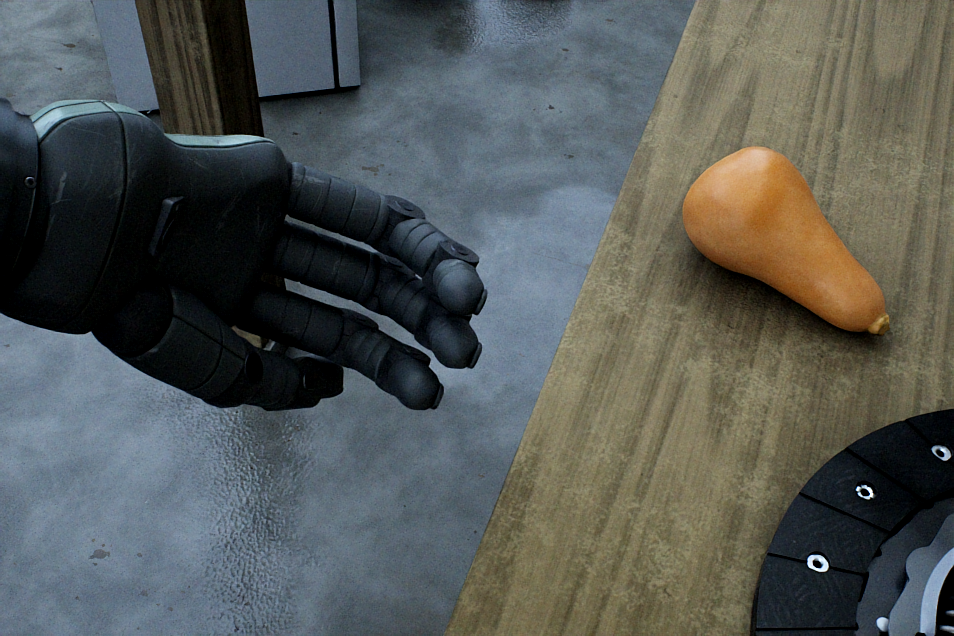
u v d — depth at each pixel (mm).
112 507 1507
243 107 1355
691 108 699
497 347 1714
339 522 1501
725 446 527
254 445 1581
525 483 510
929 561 465
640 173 656
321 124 2061
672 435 531
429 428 1609
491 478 1555
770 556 472
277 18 1969
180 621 1400
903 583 469
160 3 1214
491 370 1683
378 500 1526
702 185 571
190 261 398
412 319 450
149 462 1557
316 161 1992
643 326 576
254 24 1967
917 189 653
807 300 567
